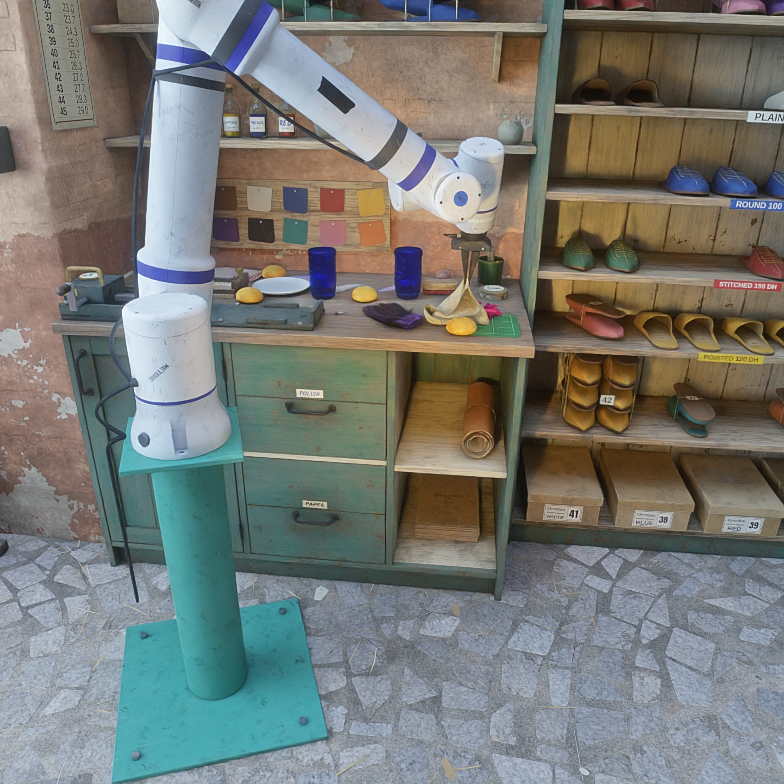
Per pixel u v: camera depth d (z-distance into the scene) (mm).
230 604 1508
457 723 1551
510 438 1712
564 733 1527
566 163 1964
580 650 1759
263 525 1905
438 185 1271
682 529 2072
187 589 1438
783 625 1839
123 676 1641
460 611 1893
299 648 1739
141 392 1246
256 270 2190
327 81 1145
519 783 1413
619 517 2078
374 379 1675
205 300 1386
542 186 1695
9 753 1449
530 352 1585
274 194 2094
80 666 1681
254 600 1919
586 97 1863
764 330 1989
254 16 1063
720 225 1988
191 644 1512
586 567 2069
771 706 1590
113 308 1687
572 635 1809
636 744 1501
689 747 1492
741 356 1824
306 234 2134
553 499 2071
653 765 1449
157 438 1258
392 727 1541
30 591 1929
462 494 2159
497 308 1845
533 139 1902
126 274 1942
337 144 1830
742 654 1743
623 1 1565
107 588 1950
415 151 1237
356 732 1525
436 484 2211
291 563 1991
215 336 1656
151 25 1749
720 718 1563
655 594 1956
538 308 2158
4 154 1602
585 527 2114
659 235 2020
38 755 1448
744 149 1892
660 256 1978
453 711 1584
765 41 1772
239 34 1064
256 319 1658
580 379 1943
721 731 1530
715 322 2080
